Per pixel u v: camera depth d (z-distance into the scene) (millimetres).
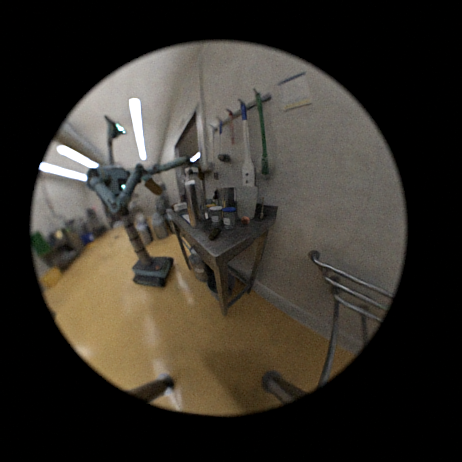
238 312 662
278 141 308
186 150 3275
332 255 264
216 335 481
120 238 2270
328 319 237
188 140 2453
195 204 325
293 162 307
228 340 437
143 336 368
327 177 212
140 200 4235
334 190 206
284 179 381
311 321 339
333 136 114
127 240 2114
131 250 1641
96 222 2338
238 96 273
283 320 494
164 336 424
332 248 262
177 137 1182
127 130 975
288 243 476
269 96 176
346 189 161
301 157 267
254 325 525
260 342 382
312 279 368
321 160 203
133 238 785
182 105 712
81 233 1545
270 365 202
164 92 492
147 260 940
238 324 557
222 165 688
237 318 610
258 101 207
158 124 1256
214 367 245
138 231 1661
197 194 314
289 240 466
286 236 477
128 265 1200
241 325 545
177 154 1565
